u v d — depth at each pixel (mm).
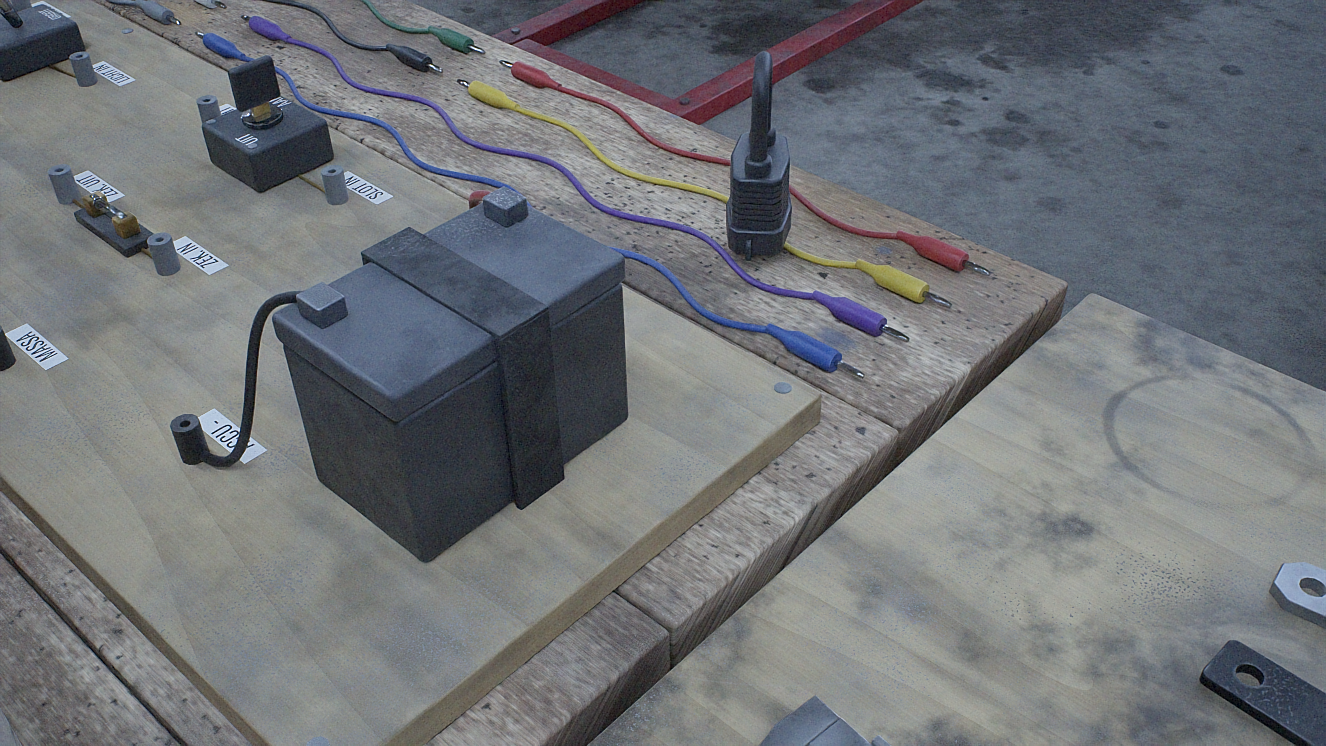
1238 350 2010
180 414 552
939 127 2570
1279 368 1974
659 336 590
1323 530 516
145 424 548
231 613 467
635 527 497
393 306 467
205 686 449
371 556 487
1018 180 2410
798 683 462
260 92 688
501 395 473
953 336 617
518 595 472
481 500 491
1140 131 2548
